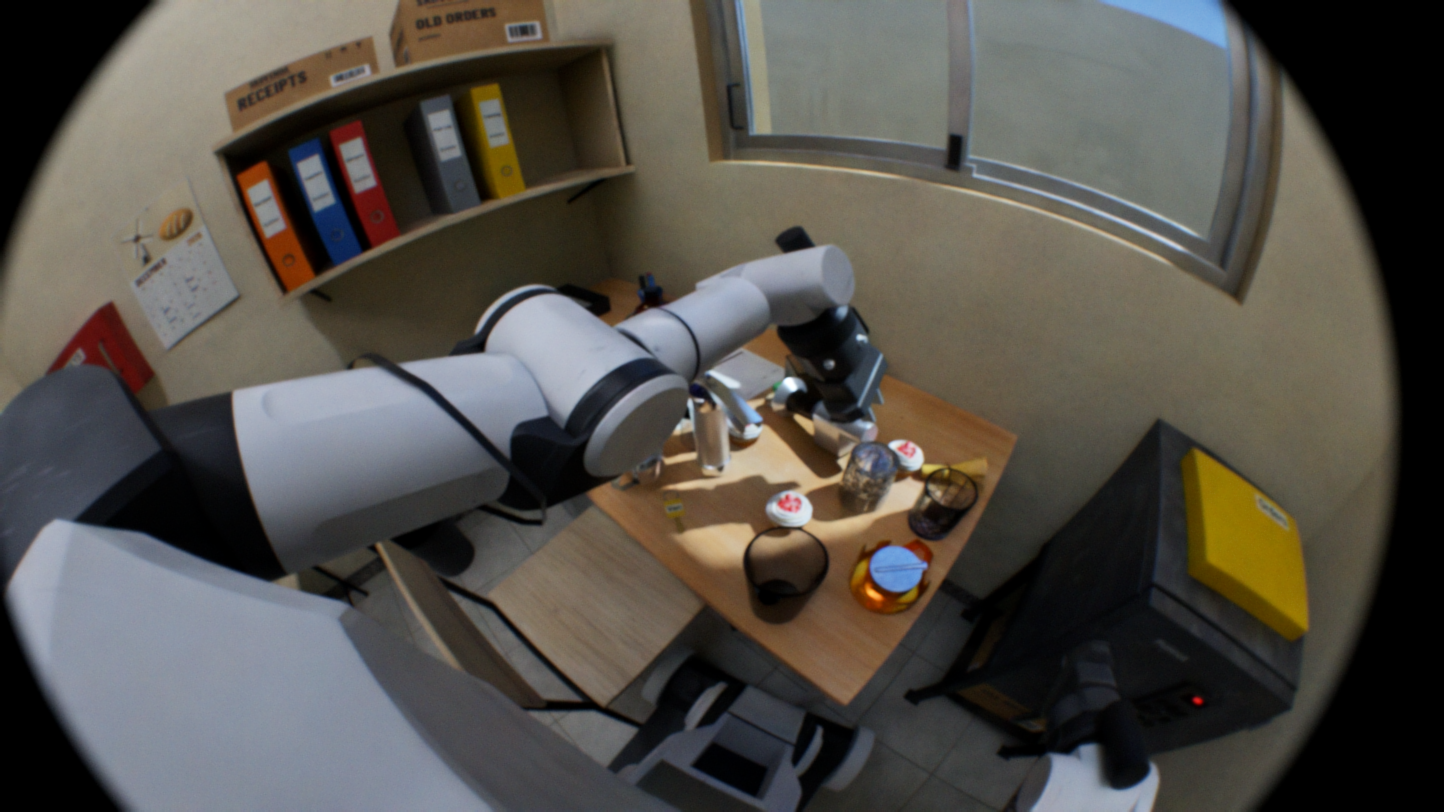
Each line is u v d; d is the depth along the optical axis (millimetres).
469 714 59
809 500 635
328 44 408
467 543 1386
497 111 681
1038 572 645
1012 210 462
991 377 668
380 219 657
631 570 861
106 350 296
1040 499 699
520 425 187
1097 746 142
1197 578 211
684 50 642
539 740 82
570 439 195
